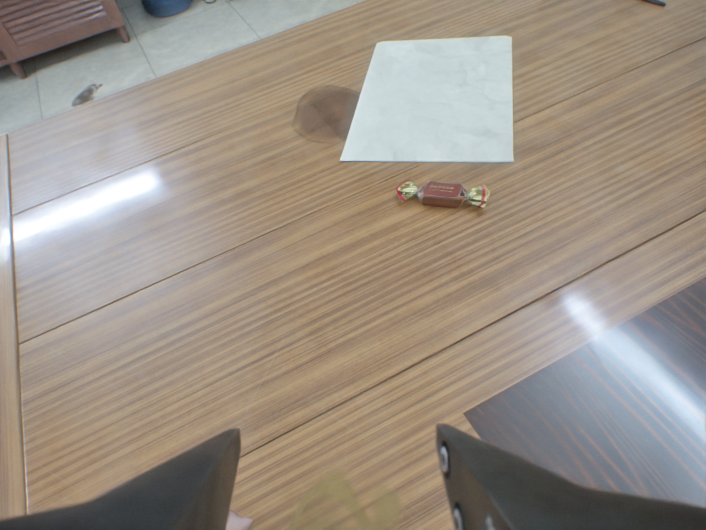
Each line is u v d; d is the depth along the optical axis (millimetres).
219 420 327
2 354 388
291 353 351
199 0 2733
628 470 273
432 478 286
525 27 585
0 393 365
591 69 514
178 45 2419
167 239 444
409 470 290
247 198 463
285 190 463
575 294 349
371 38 621
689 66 493
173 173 504
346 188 452
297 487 293
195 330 376
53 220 484
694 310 327
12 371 376
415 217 417
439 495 280
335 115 527
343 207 437
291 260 407
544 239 383
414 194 425
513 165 440
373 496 284
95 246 451
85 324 395
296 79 585
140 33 2570
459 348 335
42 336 394
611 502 80
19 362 383
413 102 519
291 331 363
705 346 311
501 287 361
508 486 87
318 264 400
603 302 341
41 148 569
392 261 391
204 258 422
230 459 114
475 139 468
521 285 360
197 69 635
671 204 387
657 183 403
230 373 348
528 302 350
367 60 589
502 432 295
